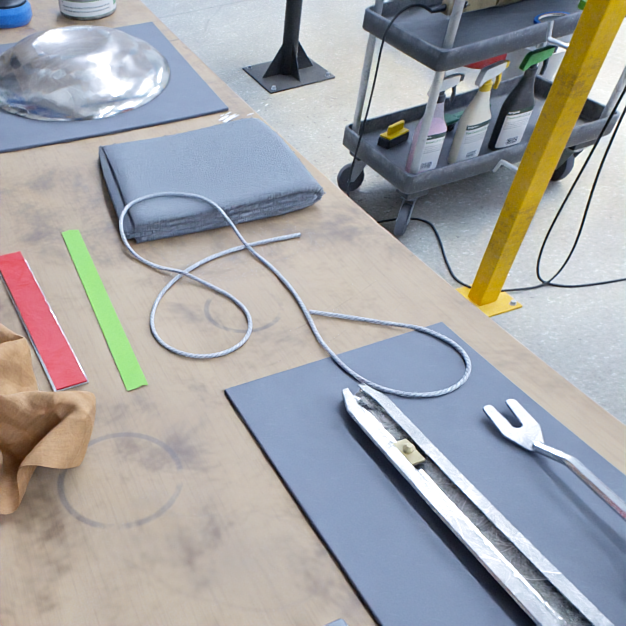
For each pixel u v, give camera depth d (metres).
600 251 2.162
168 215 0.651
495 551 0.397
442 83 2.036
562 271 2.109
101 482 0.454
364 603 0.383
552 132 1.648
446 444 0.456
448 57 1.890
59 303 0.598
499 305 2.008
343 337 0.546
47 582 0.403
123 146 0.761
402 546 0.403
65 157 0.788
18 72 0.871
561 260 2.147
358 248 0.631
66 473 0.461
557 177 2.431
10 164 0.781
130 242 0.661
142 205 0.666
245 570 0.401
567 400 0.483
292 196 0.669
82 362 0.542
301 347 0.540
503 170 2.542
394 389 0.495
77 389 0.520
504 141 2.247
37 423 0.449
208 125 0.826
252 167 0.698
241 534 0.419
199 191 0.678
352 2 3.833
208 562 0.406
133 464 0.464
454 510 0.418
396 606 0.377
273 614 0.381
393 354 0.522
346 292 0.586
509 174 2.519
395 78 3.156
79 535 0.425
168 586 0.396
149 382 0.521
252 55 3.462
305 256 0.628
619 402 1.729
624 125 2.675
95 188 0.737
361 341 0.541
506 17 2.089
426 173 2.132
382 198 2.481
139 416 0.496
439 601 0.378
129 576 0.402
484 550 0.386
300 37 3.570
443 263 2.184
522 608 0.363
